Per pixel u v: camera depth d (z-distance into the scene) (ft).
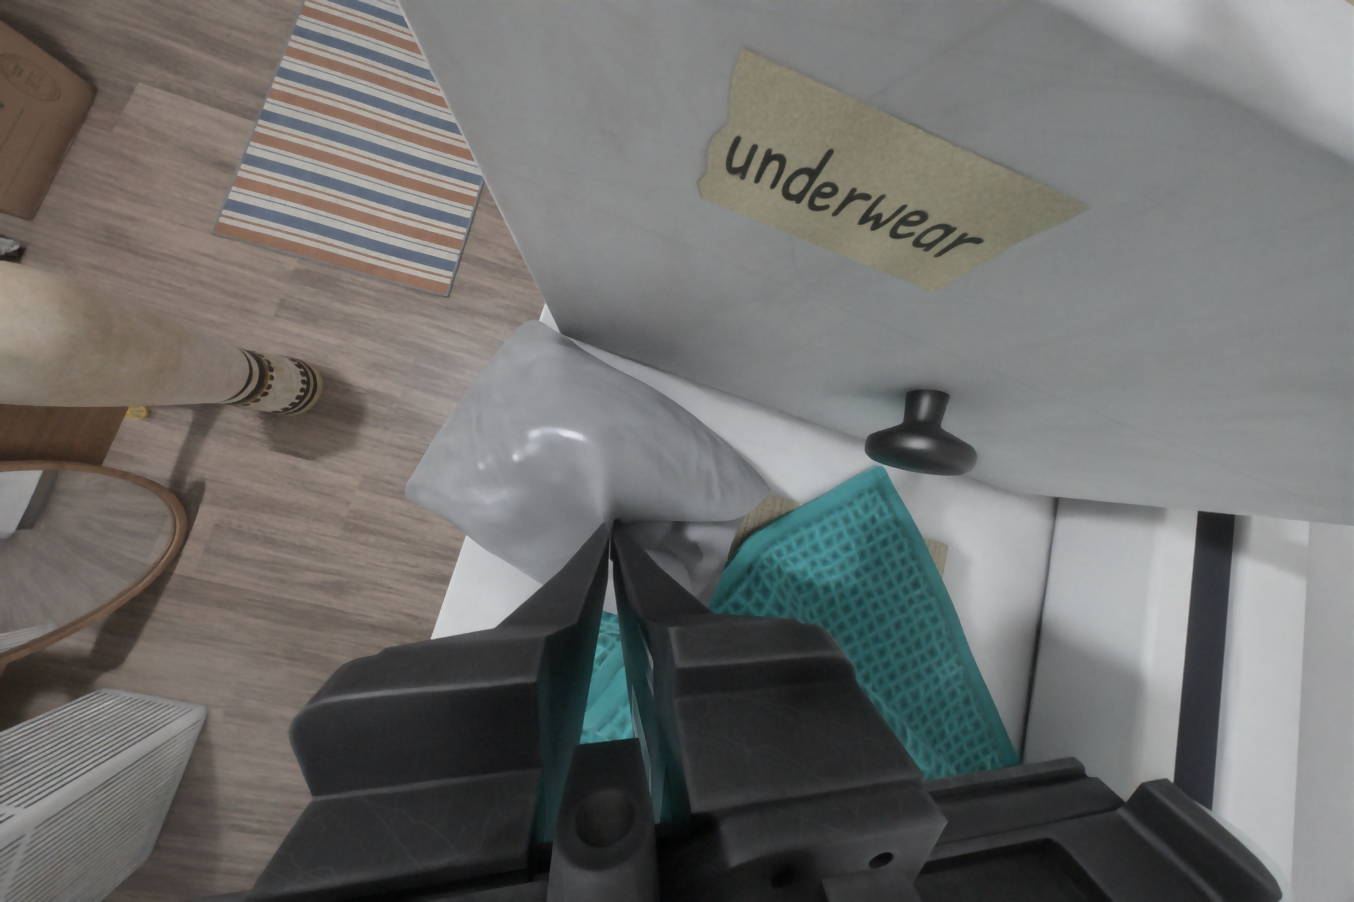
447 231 3.175
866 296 0.234
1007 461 0.476
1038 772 0.167
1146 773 0.476
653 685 0.177
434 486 0.389
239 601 2.736
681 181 0.190
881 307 0.241
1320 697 0.551
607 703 0.452
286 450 2.867
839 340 0.302
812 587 0.558
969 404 0.343
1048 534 0.644
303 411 2.876
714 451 0.397
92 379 1.649
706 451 0.389
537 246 0.306
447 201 3.196
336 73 3.164
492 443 0.363
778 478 0.585
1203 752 0.500
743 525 0.562
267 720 2.693
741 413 0.587
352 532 2.879
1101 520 0.580
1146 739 0.480
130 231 2.856
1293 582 0.531
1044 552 0.640
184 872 2.549
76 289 1.612
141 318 1.804
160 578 2.682
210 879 2.565
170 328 1.931
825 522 0.570
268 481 2.832
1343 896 0.498
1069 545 0.609
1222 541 0.536
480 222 3.234
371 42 3.229
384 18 3.265
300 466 2.871
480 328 3.152
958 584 0.612
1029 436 0.373
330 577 2.831
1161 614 0.501
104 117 2.902
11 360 1.442
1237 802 0.485
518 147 0.202
